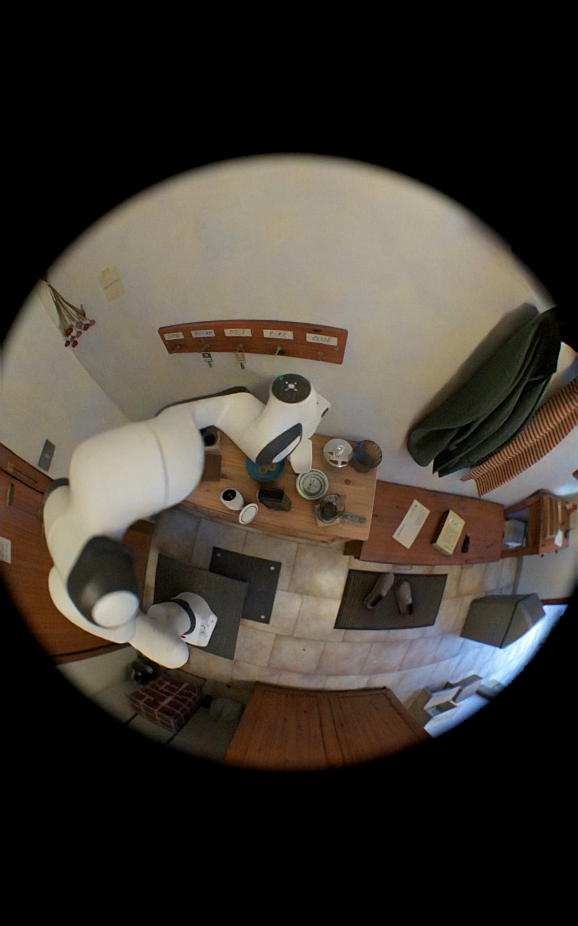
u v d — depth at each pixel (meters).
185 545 1.440
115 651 0.728
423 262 0.198
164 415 0.270
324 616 1.253
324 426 0.792
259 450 0.424
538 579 0.713
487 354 0.304
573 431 0.225
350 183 0.081
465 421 0.397
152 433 0.219
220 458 0.774
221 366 0.600
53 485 0.166
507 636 0.463
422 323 0.328
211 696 0.928
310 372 0.564
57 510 0.144
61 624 0.351
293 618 1.255
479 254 0.105
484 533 0.934
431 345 0.369
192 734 0.360
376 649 1.115
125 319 0.411
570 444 0.275
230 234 0.218
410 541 0.967
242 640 1.189
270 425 0.414
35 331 0.215
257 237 0.228
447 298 0.244
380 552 0.962
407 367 0.454
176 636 0.341
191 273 0.305
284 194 0.126
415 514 1.012
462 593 1.192
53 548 0.117
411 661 1.015
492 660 0.709
